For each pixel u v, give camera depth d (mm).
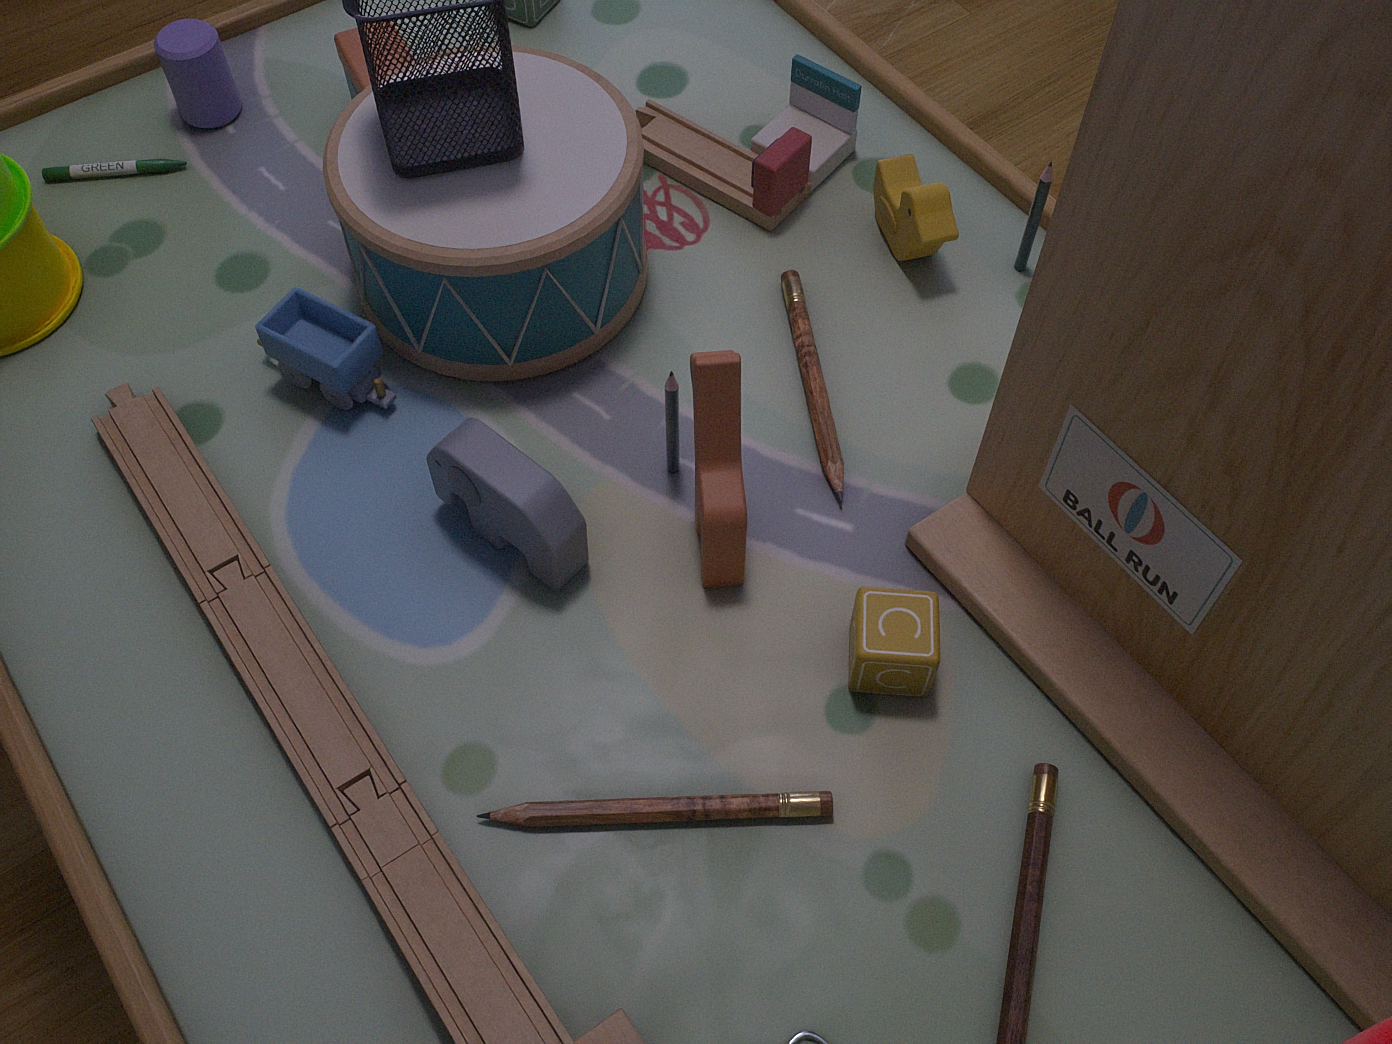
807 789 631
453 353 749
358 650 671
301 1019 574
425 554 702
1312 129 415
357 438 743
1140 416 554
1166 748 625
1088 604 660
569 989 581
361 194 706
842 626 678
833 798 628
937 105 876
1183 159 465
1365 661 514
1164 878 607
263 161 864
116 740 644
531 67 762
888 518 714
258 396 759
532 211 699
